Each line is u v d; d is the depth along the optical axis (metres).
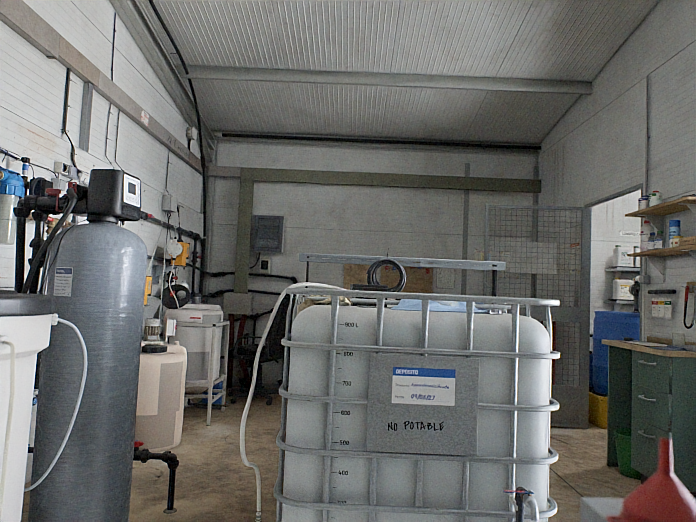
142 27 4.092
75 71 3.334
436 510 1.726
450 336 1.797
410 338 1.796
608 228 6.270
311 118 5.928
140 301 1.968
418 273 6.228
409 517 1.756
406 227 6.295
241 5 4.137
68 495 1.767
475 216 6.296
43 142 2.949
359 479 1.764
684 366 3.044
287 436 1.831
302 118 5.938
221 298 6.263
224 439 3.974
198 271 6.038
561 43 4.416
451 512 1.727
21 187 2.521
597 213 6.283
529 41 4.409
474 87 4.943
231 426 4.358
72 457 1.776
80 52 3.332
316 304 2.161
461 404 1.744
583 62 4.662
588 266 4.920
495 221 6.289
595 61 4.638
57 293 1.819
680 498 0.669
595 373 5.133
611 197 4.466
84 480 1.785
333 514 1.759
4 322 1.386
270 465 3.430
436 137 6.251
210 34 4.516
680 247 3.182
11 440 1.459
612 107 4.526
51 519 1.760
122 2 3.804
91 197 1.895
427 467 1.771
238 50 4.724
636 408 3.366
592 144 4.880
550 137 5.951
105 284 1.837
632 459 3.386
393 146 6.303
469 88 4.964
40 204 1.948
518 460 1.737
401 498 1.762
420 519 1.755
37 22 2.875
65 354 1.794
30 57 2.926
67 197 1.948
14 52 2.789
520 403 1.782
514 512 1.731
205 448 3.730
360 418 1.781
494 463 1.768
